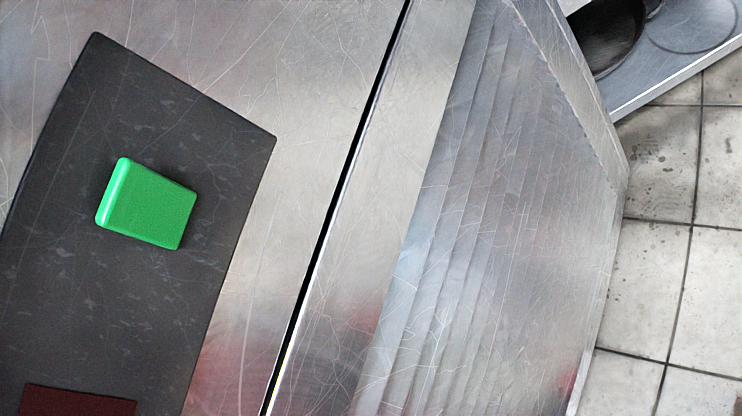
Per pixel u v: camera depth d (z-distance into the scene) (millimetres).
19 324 108
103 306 128
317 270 200
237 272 169
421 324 267
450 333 300
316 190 195
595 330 589
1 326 104
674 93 774
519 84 341
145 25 132
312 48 185
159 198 132
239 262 170
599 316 596
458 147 273
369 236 223
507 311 360
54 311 116
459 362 314
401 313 251
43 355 113
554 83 386
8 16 100
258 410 181
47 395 113
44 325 114
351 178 210
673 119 761
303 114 185
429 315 269
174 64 142
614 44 754
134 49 131
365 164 216
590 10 813
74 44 116
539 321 414
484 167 307
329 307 207
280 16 171
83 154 120
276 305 184
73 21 114
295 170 185
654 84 682
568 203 439
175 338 147
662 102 786
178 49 142
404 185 239
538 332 412
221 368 167
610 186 574
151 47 135
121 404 132
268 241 179
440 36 251
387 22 217
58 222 116
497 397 363
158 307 142
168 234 139
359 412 237
